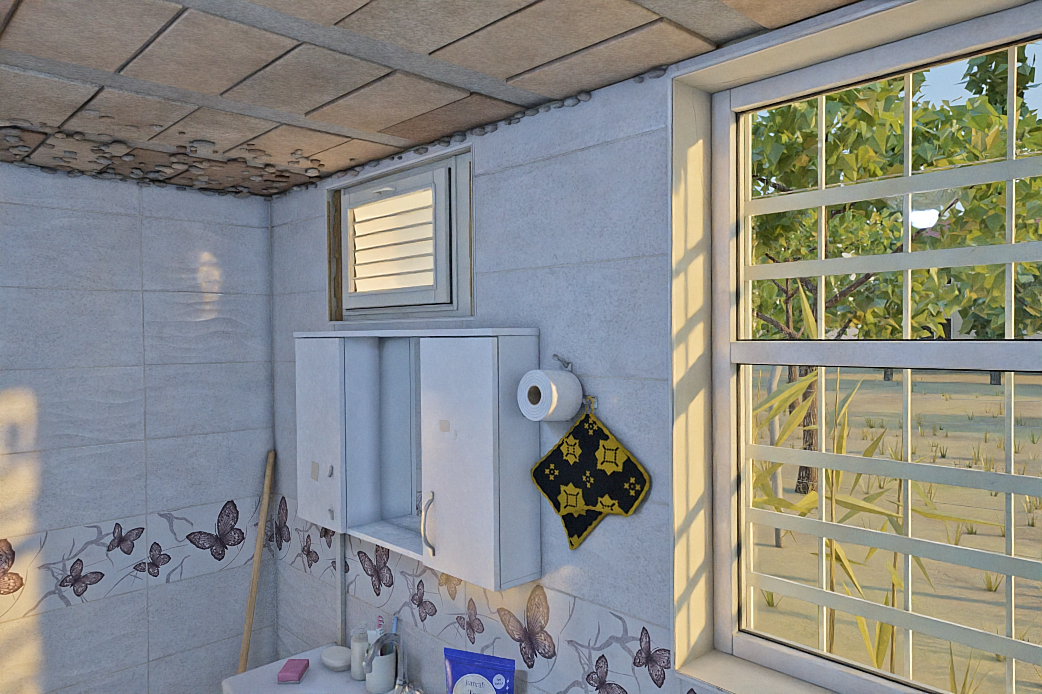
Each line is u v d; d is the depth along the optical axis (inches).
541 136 66.11
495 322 71.27
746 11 46.82
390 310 86.64
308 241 98.93
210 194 101.00
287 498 105.10
